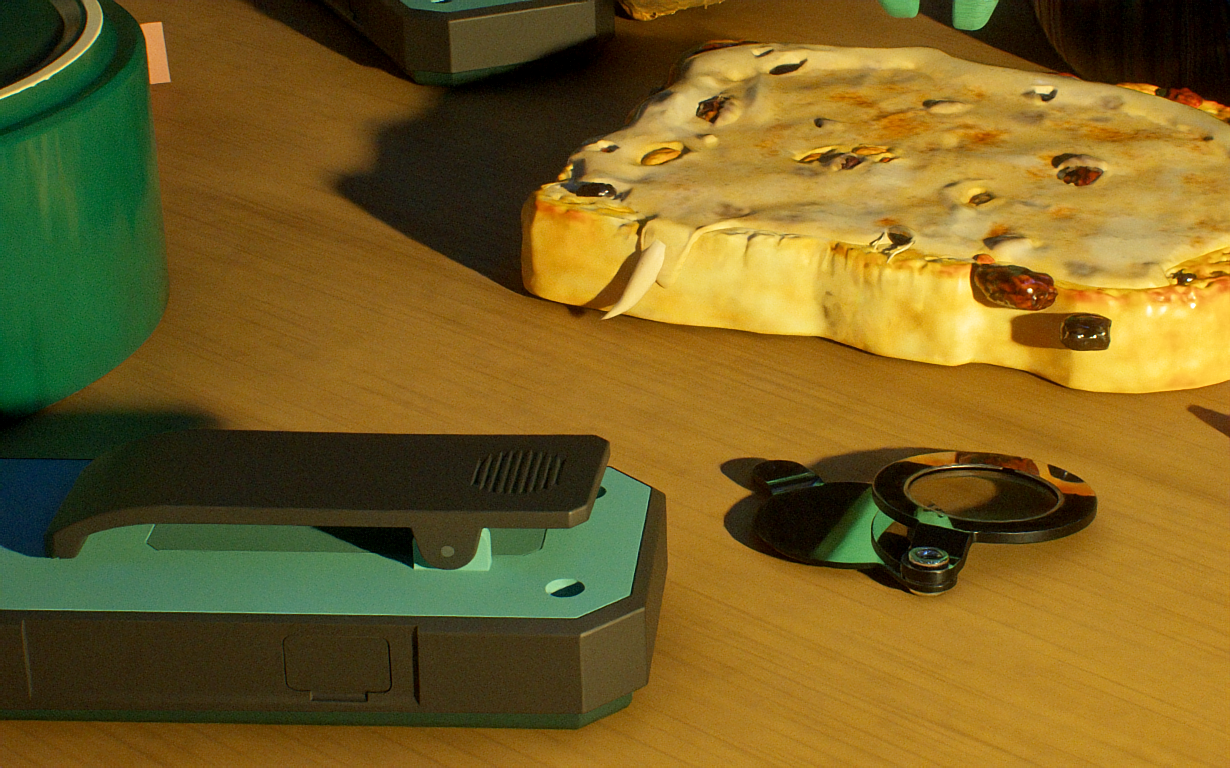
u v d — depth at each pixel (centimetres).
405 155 54.7
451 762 35.3
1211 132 49.9
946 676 37.0
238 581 36.1
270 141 55.5
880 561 39.4
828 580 39.3
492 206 52.2
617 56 60.0
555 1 58.2
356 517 35.8
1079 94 51.9
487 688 35.4
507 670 35.2
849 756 35.3
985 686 36.8
